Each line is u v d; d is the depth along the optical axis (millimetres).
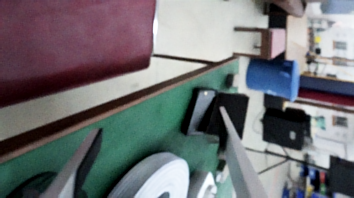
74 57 414
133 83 965
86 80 436
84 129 246
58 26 388
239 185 105
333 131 15094
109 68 483
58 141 222
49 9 375
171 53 1208
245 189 97
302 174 7444
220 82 582
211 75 533
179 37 1274
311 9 5924
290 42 3637
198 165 482
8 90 327
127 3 525
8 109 578
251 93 2643
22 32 341
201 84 488
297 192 6763
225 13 1884
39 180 207
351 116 14840
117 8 500
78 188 93
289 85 2177
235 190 109
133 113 311
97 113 267
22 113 605
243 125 437
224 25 1868
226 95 481
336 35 16136
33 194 195
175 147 403
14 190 186
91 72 445
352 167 2150
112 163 280
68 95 716
